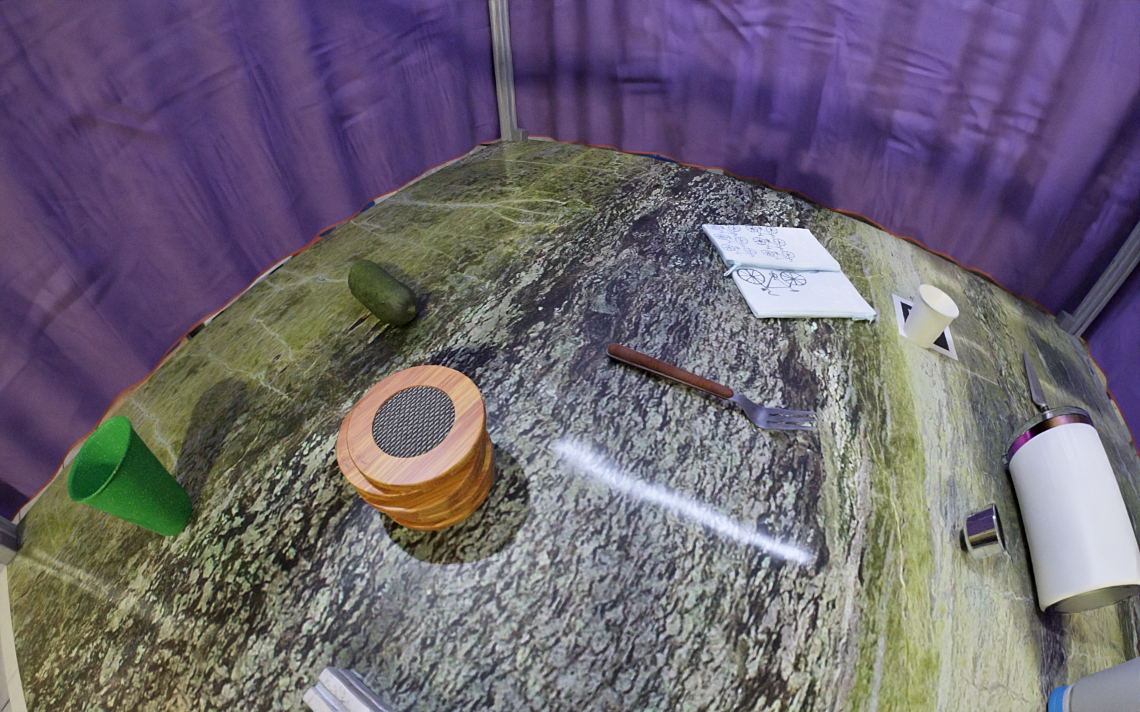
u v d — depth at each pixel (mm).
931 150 453
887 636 201
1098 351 356
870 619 212
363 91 541
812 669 198
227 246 458
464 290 468
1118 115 202
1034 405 320
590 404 353
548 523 283
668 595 245
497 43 700
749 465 307
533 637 229
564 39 667
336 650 215
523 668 215
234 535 264
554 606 243
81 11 147
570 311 436
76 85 186
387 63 545
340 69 491
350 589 245
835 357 383
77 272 266
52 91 167
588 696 203
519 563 264
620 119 744
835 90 499
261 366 398
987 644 174
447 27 602
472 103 783
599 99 737
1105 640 133
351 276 440
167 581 226
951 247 538
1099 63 189
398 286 405
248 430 338
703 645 220
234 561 249
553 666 216
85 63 181
